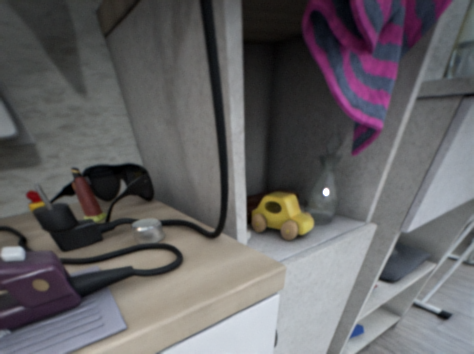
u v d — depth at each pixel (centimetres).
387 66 22.4
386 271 84.0
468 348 106.8
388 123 34.9
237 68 18.4
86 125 36.0
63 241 23.7
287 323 46.3
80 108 34.7
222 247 22.9
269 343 26.8
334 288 49.6
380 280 85.0
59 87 32.4
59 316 15.6
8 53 28.6
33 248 26.0
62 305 15.3
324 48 19.0
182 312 15.8
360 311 67.0
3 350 13.7
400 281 83.7
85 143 37.1
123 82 33.5
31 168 35.3
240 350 23.8
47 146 35.0
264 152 54.1
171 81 24.5
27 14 27.8
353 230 42.7
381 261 54.8
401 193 45.4
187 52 20.7
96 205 31.0
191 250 22.9
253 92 45.4
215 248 22.9
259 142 52.0
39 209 22.2
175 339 16.8
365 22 17.0
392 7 19.6
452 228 81.9
